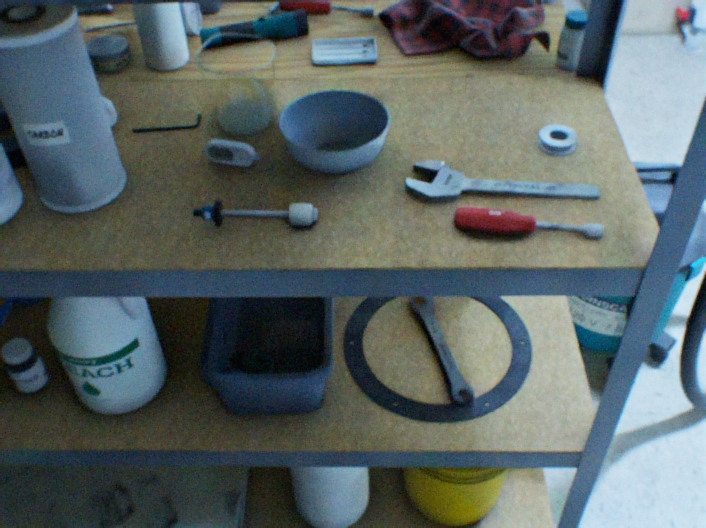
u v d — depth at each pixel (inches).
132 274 35.75
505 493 60.98
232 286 36.18
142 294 36.71
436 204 38.30
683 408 71.98
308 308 54.57
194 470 62.20
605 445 44.98
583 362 76.22
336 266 35.25
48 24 32.39
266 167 40.90
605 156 40.84
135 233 37.28
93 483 61.27
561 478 67.02
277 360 51.21
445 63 49.91
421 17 52.92
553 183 38.74
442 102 45.09
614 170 39.94
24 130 34.93
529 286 35.75
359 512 58.81
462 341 52.15
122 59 50.18
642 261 34.97
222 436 47.13
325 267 35.24
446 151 41.53
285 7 55.09
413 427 47.25
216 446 46.62
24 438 47.39
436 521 59.30
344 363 51.03
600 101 44.74
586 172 39.87
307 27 52.24
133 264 35.69
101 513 59.09
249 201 38.85
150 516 58.66
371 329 53.14
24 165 41.46
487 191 38.48
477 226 36.00
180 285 36.21
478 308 54.31
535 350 51.42
